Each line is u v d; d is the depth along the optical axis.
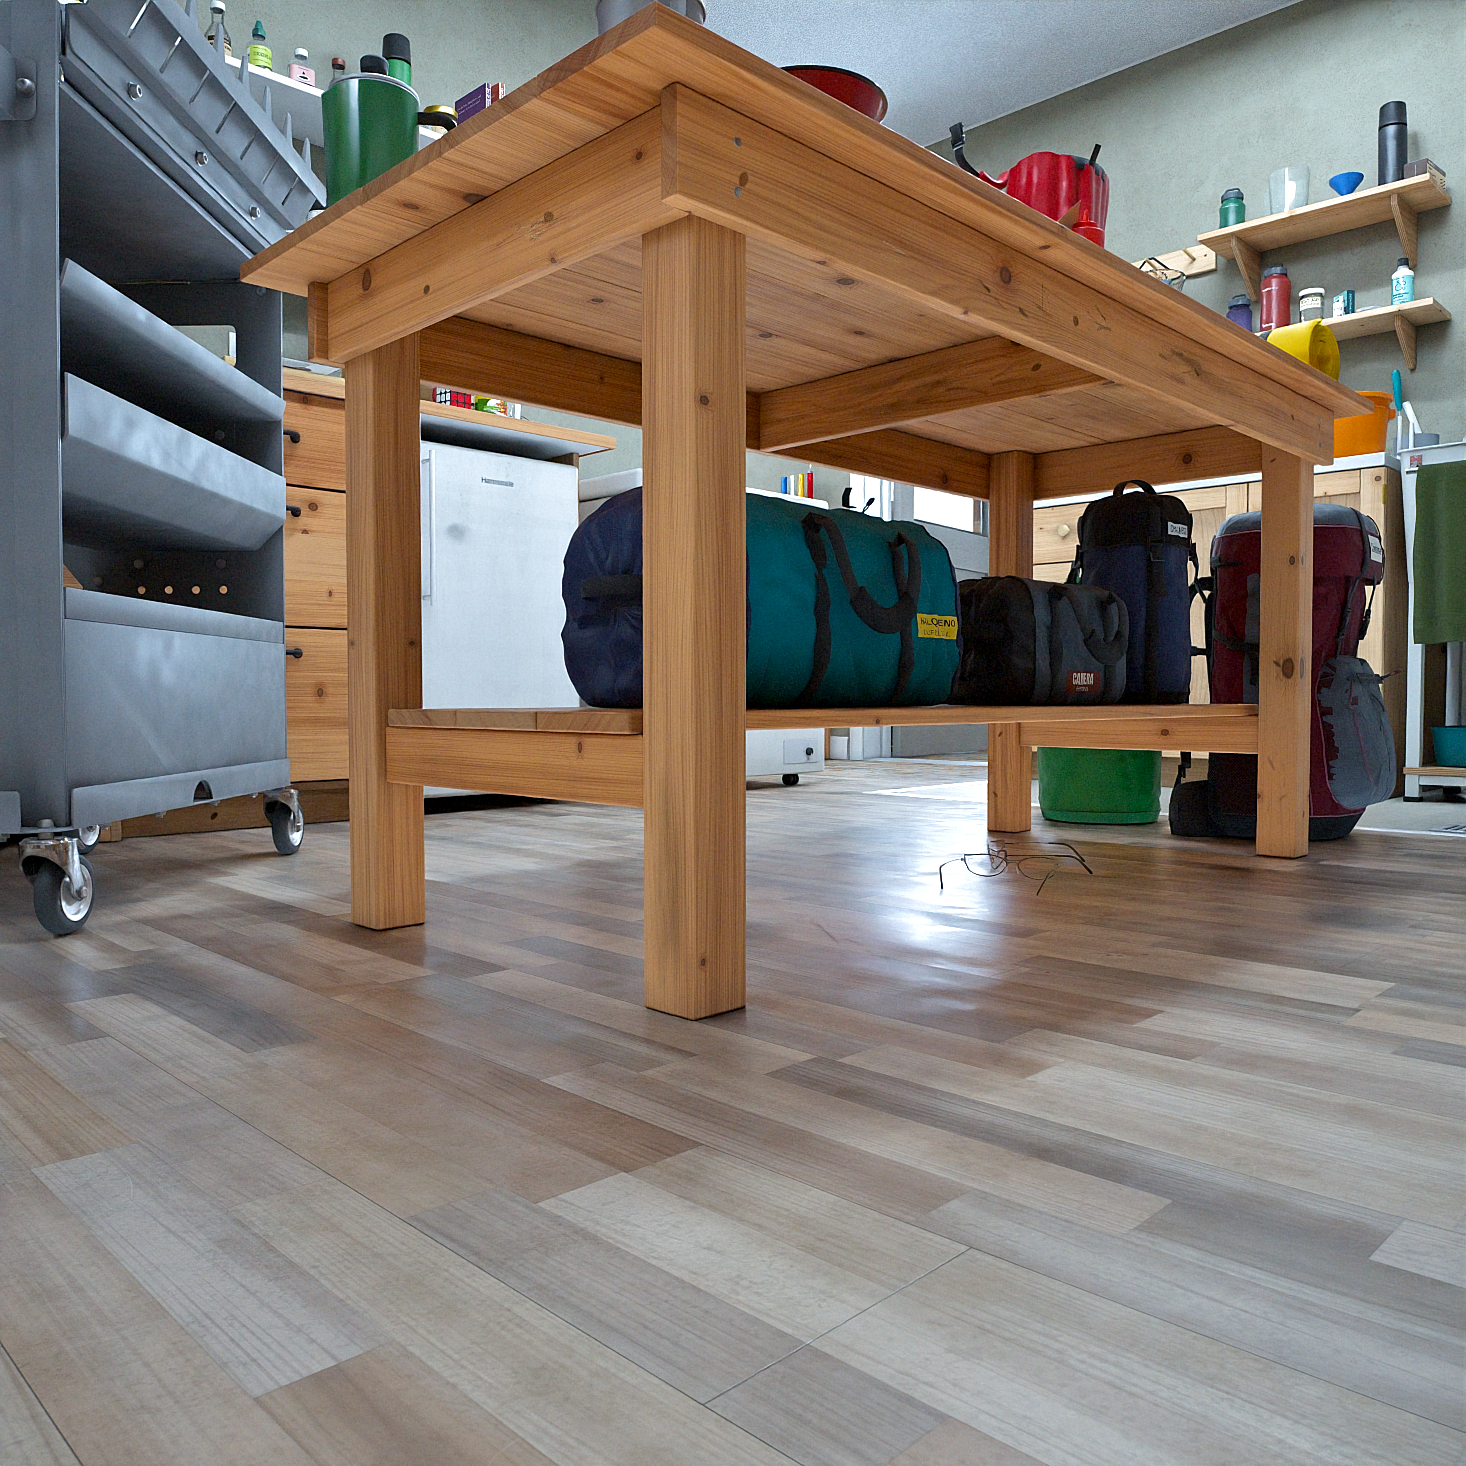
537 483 2.816
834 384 1.735
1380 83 3.448
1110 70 4.038
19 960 1.183
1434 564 2.804
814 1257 0.559
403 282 1.217
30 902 1.519
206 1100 0.775
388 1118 0.744
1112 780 2.421
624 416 1.654
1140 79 3.975
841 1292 0.526
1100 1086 0.804
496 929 1.351
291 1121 0.737
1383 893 1.581
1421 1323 0.493
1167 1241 0.573
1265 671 1.940
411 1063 0.856
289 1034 0.928
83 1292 0.521
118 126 1.423
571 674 1.312
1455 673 3.184
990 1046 0.897
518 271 1.073
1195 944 1.262
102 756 1.364
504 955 1.215
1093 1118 0.742
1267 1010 0.995
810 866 1.851
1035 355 1.499
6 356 1.270
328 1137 0.711
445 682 2.654
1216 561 2.214
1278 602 1.922
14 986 1.076
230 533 1.789
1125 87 4.014
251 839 2.198
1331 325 3.407
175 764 1.547
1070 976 1.121
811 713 1.186
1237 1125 0.728
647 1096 0.786
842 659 1.319
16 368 1.267
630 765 1.031
